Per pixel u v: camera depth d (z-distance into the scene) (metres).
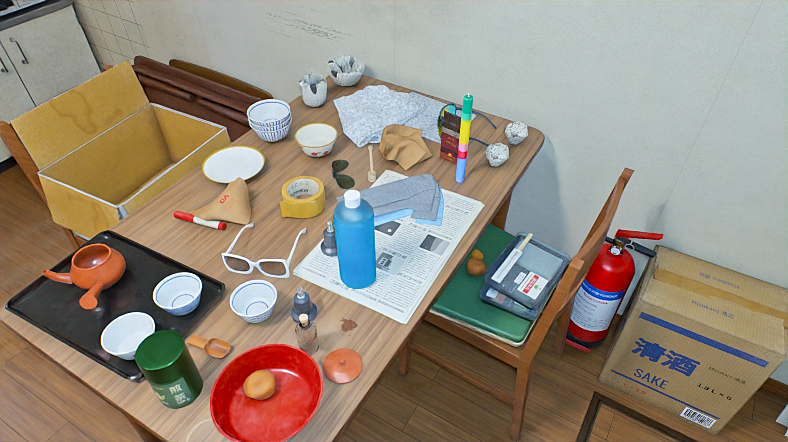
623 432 1.674
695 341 1.484
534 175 1.749
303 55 1.974
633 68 1.385
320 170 1.460
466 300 1.482
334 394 0.984
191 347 1.057
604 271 1.623
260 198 1.376
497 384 1.789
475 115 1.648
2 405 1.744
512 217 1.909
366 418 1.704
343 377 0.998
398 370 1.826
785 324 1.432
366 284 1.149
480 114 1.604
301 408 0.949
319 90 1.637
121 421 1.702
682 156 1.456
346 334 1.078
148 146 1.802
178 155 1.873
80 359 1.040
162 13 2.260
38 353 1.881
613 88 1.442
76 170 1.593
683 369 1.572
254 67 2.158
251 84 2.232
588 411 1.722
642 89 1.405
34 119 1.453
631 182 1.581
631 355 1.644
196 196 1.382
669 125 1.424
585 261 1.170
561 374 1.816
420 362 1.848
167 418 0.953
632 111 1.453
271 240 1.268
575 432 1.673
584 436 1.664
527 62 1.526
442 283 1.173
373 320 1.102
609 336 1.926
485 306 1.467
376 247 1.248
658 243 1.658
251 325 1.094
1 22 2.312
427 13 1.601
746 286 1.525
